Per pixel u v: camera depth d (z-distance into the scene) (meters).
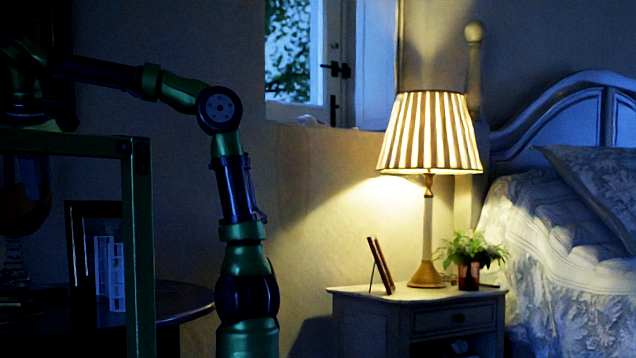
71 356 1.509
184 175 2.077
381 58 2.714
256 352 1.186
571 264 2.426
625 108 3.310
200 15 2.060
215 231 2.158
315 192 2.375
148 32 1.969
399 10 2.669
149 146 1.011
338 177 2.429
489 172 2.753
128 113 1.956
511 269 2.488
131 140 0.991
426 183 2.422
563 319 2.329
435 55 2.656
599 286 2.279
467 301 2.355
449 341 2.654
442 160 2.257
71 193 1.882
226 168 1.185
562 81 2.983
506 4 2.873
